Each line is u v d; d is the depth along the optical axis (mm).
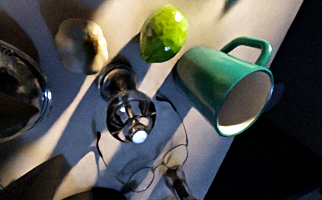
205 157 371
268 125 1558
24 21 140
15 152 190
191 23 203
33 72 129
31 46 150
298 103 1376
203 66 179
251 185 844
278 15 255
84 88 188
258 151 1155
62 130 201
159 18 148
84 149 227
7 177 201
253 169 951
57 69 167
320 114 1252
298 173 1023
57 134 201
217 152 383
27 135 187
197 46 216
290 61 1427
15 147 188
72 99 188
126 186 305
